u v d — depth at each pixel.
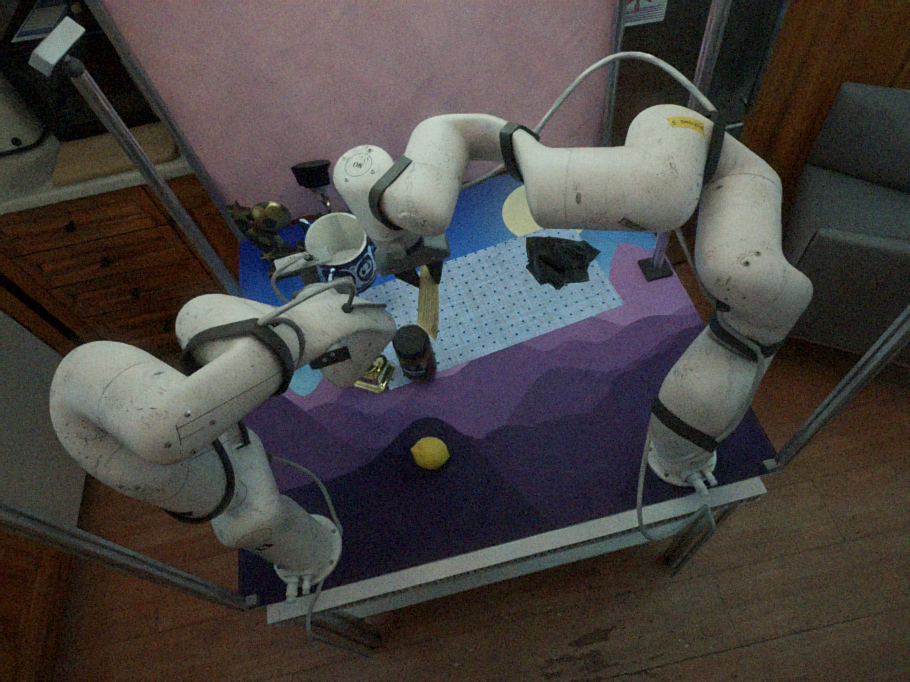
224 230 1.838
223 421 0.583
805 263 1.566
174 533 1.968
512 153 0.638
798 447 0.951
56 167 1.610
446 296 1.336
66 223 1.702
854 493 1.815
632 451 1.090
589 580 1.755
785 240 1.909
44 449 1.839
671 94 1.662
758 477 1.043
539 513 1.044
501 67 1.310
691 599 1.698
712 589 1.707
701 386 0.694
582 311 1.274
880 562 1.701
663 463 1.044
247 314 0.623
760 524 1.793
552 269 1.320
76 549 0.640
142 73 1.114
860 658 1.578
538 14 1.229
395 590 1.001
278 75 1.198
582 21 1.252
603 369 1.192
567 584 1.755
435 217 0.639
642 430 1.111
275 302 1.381
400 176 0.647
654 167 0.549
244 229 1.292
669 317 1.245
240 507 0.778
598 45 1.306
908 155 1.766
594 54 1.321
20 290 2.638
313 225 1.124
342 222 1.158
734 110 1.754
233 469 0.741
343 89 1.271
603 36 1.293
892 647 1.584
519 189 1.507
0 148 1.679
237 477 0.750
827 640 1.608
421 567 1.017
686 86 0.618
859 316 1.630
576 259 1.335
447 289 1.347
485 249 1.402
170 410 0.530
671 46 1.537
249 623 1.786
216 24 1.107
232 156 1.334
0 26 1.769
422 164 0.643
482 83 1.329
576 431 1.123
